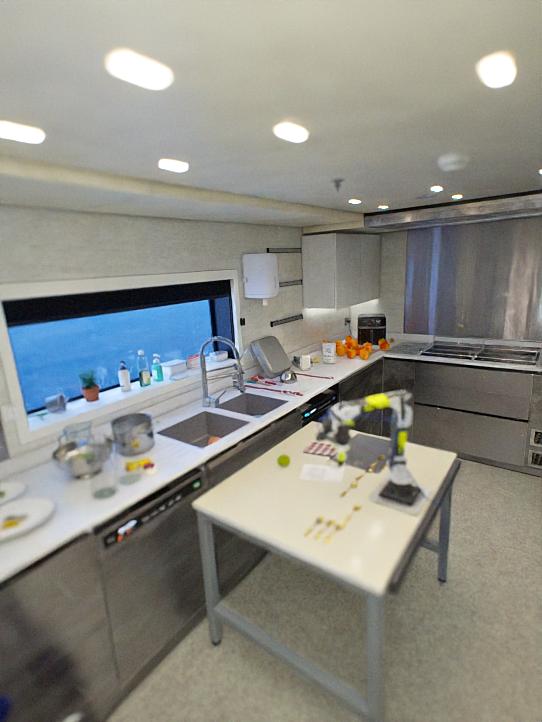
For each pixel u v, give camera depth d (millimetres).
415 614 2113
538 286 3551
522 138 1346
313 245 3608
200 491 2008
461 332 4004
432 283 4057
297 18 604
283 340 3614
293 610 2169
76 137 1077
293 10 585
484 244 3715
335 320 4395
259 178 1694
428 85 869
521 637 1976
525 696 1728
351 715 1679
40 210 1878
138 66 710
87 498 1665
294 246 3591
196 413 2544
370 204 2749
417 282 4141
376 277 4285
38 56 677
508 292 3691
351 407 1627
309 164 1498
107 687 1668
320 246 3569
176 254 2533
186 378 2713
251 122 1021
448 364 3533
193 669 1894
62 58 685
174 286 2602
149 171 1479
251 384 3086
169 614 1931
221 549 2163
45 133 1039
